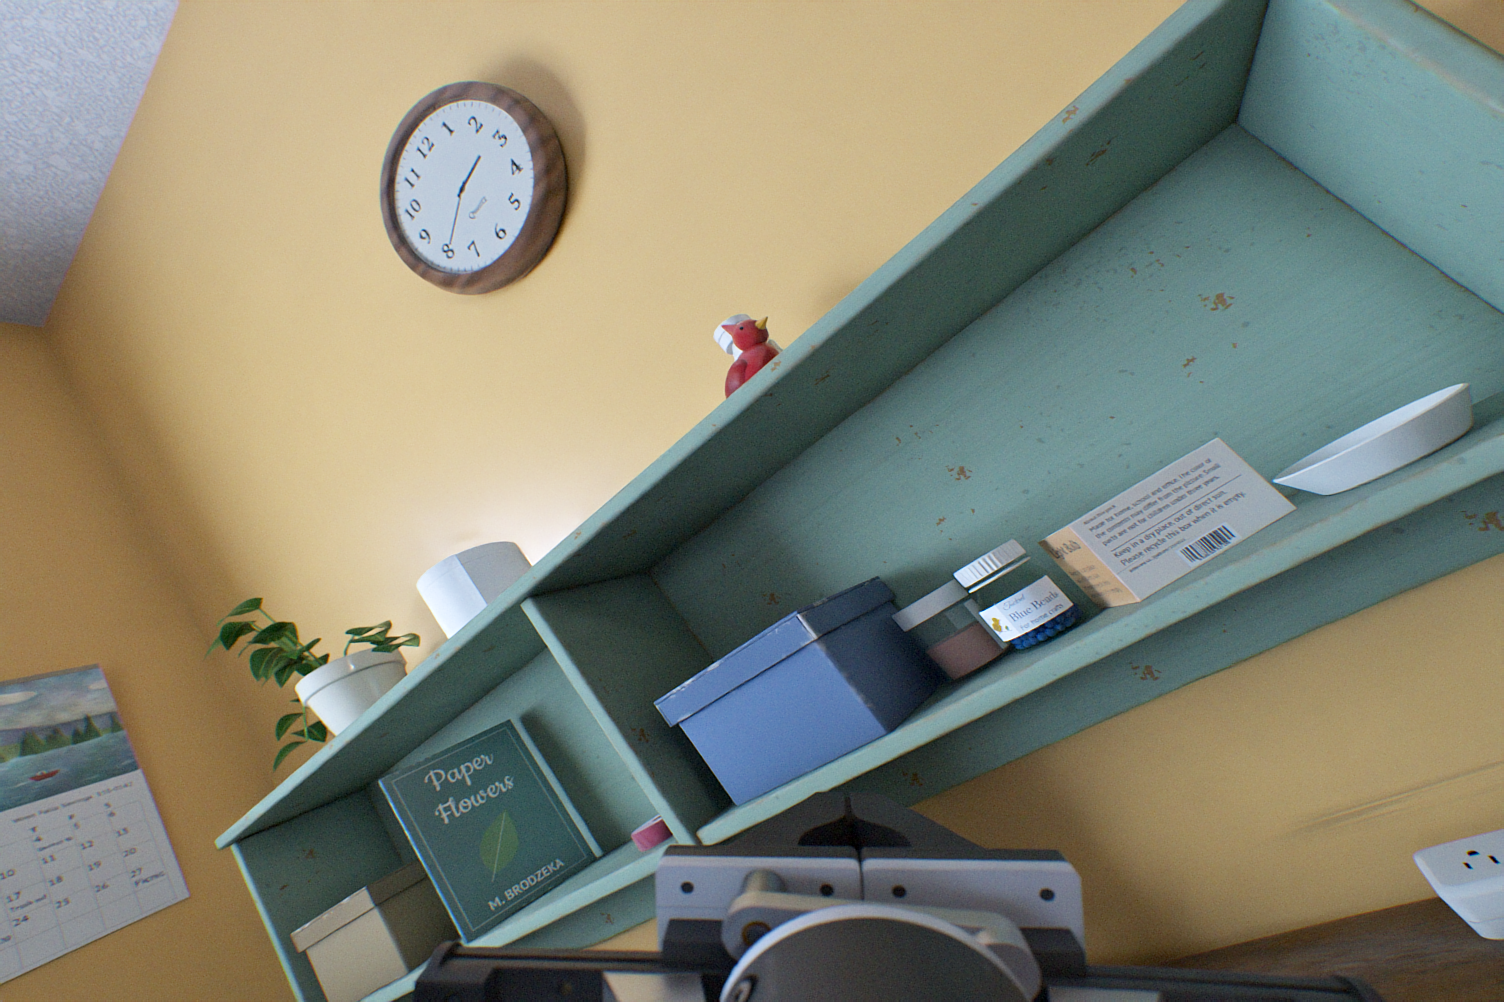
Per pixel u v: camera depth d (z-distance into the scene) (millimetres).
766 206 690
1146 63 356
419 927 784
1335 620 471
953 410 581
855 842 203
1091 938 593
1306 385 469
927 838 183
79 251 1405
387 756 898
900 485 606
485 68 856
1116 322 520
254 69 1082
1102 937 588
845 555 635
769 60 678
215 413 1210
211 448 1225
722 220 714
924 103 612
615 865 622
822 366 485
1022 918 146
